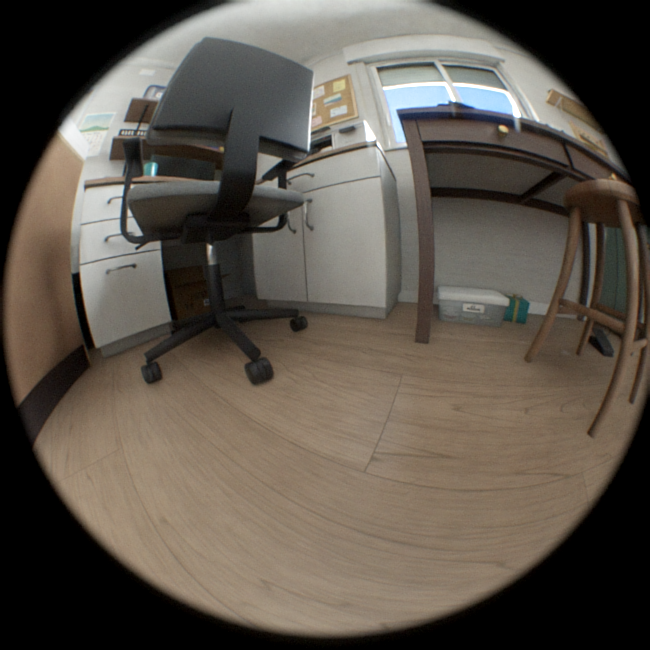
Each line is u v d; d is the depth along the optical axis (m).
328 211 0.693
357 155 0.565
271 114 0.269
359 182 0.600
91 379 0.240
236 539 0.074
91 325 0.309
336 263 0.739
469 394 0.277
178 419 0.236
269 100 0.244
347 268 0.723
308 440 0.233
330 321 0.774
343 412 0.289
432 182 0.642
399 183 0.873
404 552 0.063
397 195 0.902
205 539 0.060
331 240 0.722
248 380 0.383
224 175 0.249
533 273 0.621
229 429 0.241
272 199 0.410
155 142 0.150
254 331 0.695
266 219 0.575
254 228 0.560
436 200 0.808
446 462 0.162
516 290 0.704
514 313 0.579
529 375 0.264
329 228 0.712
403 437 0.222
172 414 0.244
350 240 0.686
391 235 0.725
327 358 0.478
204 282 0.998
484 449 0.158
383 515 0.114
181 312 0.874
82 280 0.259
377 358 0.461
